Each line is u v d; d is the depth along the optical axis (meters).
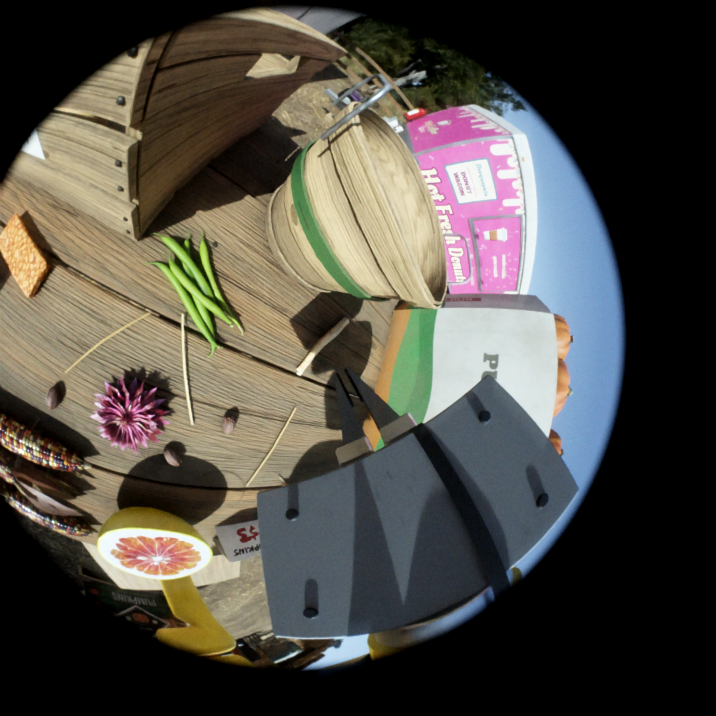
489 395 0.061
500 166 0.665
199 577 0.255
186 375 0.204
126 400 0.138
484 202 1.191
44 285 0.086
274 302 0.274
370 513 0.055
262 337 0.265
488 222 1.366
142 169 0.070
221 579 0.300
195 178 0.182
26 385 0.068
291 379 0.300
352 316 0.388
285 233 0.212
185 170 0.138
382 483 0.063
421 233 0.264
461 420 0.063
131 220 0.110
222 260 0.223
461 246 1.990
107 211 0.097
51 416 0.090
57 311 0.102
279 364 0.285
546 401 0.143
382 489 0.061
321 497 0.070
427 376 0.377
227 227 0.221
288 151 0.267
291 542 0.056
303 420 0.321
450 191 1.375
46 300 0.090
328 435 0.367
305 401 0.321
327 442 0.367
